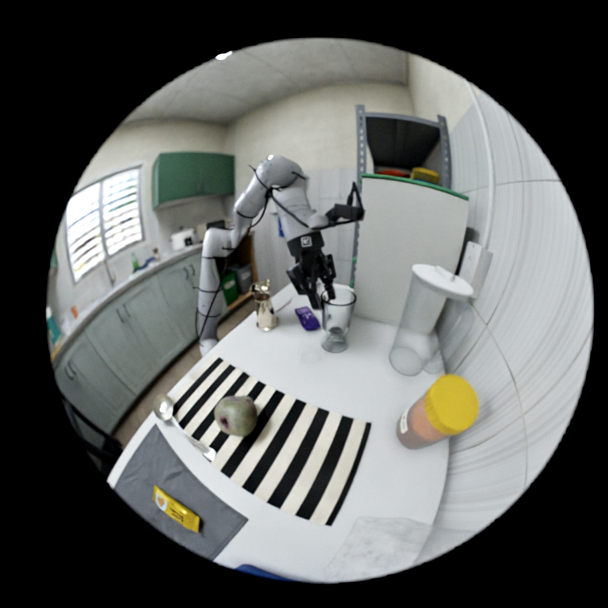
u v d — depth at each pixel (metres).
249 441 0.190
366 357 0.360
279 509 0.094
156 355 0.826
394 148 0.535
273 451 0.182
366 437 0.204
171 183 0.673
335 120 0.699
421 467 0.136
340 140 0.834
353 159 0.921
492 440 0.074
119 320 0.483
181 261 0.957
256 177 0.235
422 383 0.284
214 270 1.326
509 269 0.133
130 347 0.582
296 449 0.189
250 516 0.071
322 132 0.817
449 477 0.101
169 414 0.184
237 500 0.092
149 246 0.878
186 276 1.044
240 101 0.442
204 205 1.335
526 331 0.086
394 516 0.068
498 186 0.100
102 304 0.322
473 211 0.230
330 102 0.553
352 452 0.183
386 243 0.344
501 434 0.064
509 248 0.125
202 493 0.078
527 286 0.088
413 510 0.067
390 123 0.296
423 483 0.108
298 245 0.281
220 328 1.531
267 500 0.104
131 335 0.593
